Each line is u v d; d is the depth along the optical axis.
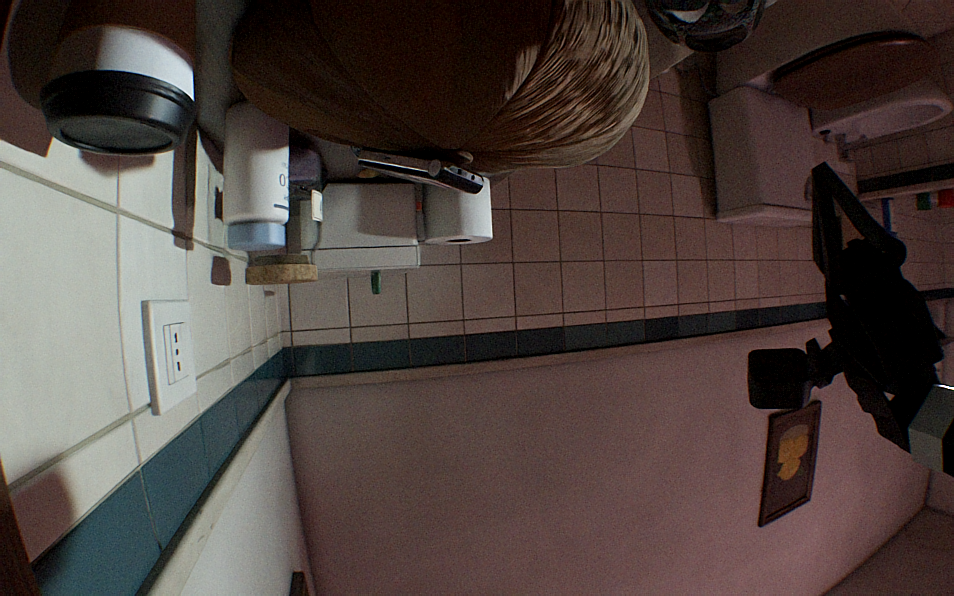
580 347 1.132
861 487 1.709
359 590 0.975
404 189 0.654
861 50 0.734
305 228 0.611
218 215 0.455
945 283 2.033
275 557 0.601
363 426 0.977
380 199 0.643
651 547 1.251
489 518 1.077
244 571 0.432
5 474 0.111
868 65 0.780
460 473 1.050
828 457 1.569
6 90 0.113
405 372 0.983
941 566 1.517
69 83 0.107
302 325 0.923
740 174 1.138
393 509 1.000
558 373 1.125
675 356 1.247
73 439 0.163
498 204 1.055
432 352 1.013
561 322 1.113
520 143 0.242
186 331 0.325
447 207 0.644
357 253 0.635
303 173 0.491
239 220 0.337
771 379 0.274
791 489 1.474
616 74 0.192
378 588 0.990
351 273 0.709
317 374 0.935
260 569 0.502
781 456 1.435
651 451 1.230
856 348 0.223
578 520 1.160
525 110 0.203
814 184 0.223
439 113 0.209
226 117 0.338
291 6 0.154
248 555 0.462
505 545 1.093
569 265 1.117
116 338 0.219
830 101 1.020
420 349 1.004
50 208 0.154
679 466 1.270
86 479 0.167
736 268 1.312
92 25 0.108
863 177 1.555
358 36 0.158
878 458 1.758
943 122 1.153
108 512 0.181
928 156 1.245
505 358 1.068
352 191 0.630
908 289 0.221
